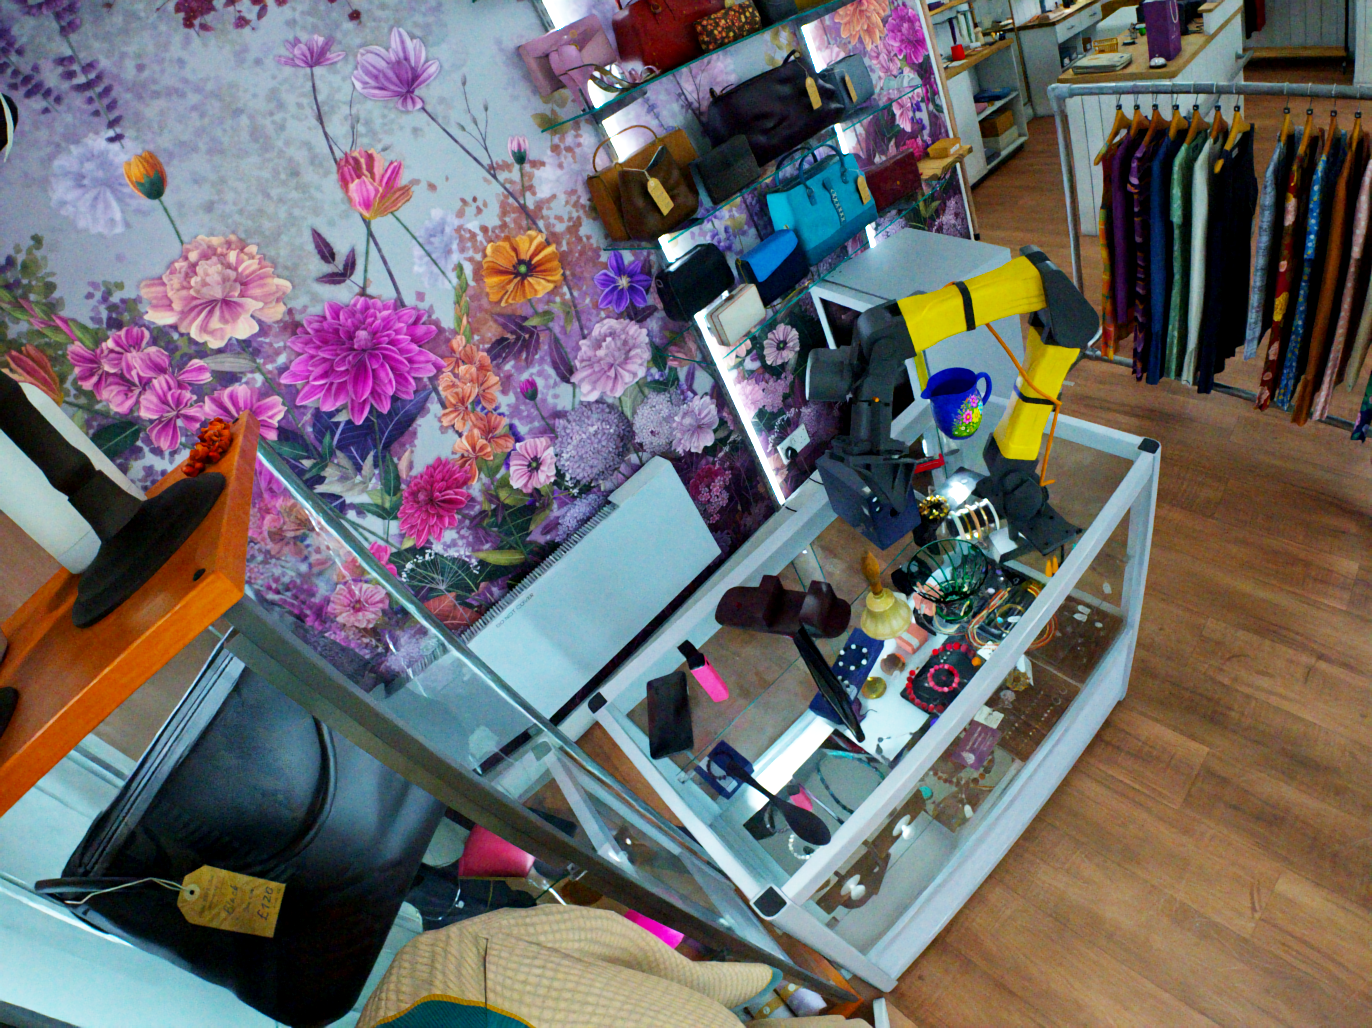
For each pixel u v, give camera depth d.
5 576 0.665
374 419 1.460
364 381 1.419
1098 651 1.282
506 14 1.332
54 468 0.311
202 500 0.361
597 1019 0.300
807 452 2.480
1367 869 0.967
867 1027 0.804
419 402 1.519
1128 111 2.632
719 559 2.348
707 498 2.222
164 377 1.137
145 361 1.104
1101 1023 1.027
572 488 1.874
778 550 1.192
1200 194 1.431
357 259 1.325
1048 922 1.225
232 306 1.187
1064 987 1.111
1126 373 2.384
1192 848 1.192
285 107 1.123
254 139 1.107
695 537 2.116
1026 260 0.749
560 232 1.612
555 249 1.619
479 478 1.681
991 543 1.320
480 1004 0.273
